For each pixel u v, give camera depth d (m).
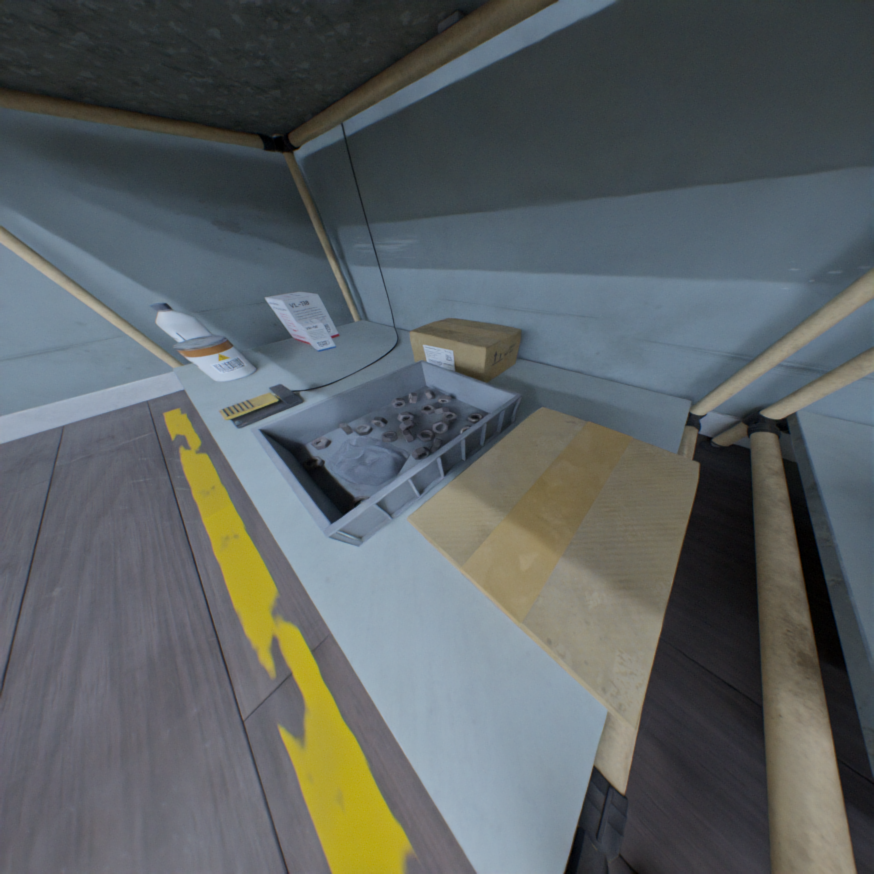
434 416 0.459
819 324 0.302
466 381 0.437
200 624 0.301
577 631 0.130
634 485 0.203
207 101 0.471
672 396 0.493
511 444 0.249
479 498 0.199
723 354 0.429
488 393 0.418
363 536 0.276
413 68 0.373
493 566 0.157
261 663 0.270
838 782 0.141
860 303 0.276
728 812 0.191
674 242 0.373
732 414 0.484
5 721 0.244
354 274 0.950
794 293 0.337
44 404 0.637
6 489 0.492
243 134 0.587
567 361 0.632
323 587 0.243
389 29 0.332
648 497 0.193
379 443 0.382
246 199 0.692
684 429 0.440
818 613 0.285
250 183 0.681
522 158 0.414
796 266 0.321
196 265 0.694
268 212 0.739
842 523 0.242
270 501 0.328
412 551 0.268
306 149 0.679
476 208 0.513
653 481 0.206
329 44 0.352
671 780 0.203
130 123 0.484
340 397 0.404
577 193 0.402
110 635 0.296
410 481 0.265
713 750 0.214
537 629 0.131
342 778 0.210
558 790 0.149
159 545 0.384
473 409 0.472
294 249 0.833
